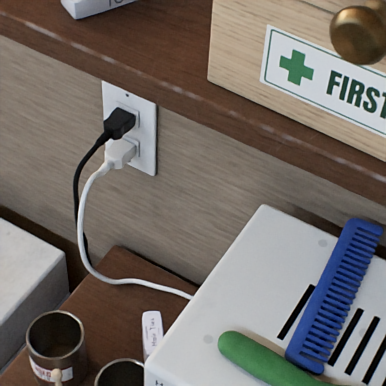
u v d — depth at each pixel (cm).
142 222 103.1
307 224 78.4
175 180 93.6
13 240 110.1
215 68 53.7
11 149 108.7
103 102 90.2
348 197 80.2
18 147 107.4
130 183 98.9
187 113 55.3
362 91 47.8
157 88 55.3
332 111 50.2
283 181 83.8
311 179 81.4
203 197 92.9
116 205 103.8
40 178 109.5
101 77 57.7
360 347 69.3
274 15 48.0
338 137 51.3
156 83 55.0
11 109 102.3
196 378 66.8
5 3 59.8
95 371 95.2
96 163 100.0
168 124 87.7
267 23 48.7
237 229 93.4
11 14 59.0
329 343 69.0
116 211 104.7
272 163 82.9
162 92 55.3
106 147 95.5
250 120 52.6
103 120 93.5
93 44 57.0
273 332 70.0
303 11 46.6
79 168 85.2
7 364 108.2
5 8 59.4
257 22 49.1
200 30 58.6
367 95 47.8
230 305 71.7
